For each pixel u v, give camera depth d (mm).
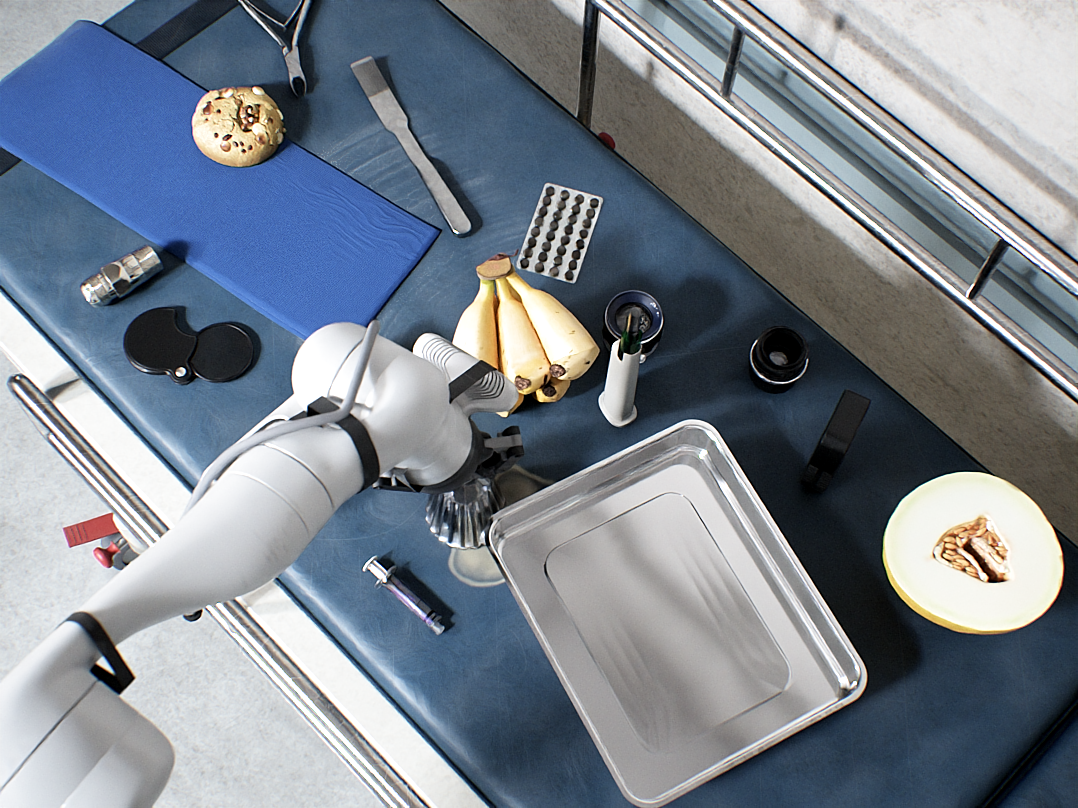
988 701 1410
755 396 1530
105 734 851
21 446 2326
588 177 1631
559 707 1400
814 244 1797
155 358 1524
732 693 1406
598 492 1483
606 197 1621
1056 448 1701
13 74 1668
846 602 1446
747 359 1547
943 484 1404
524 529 1466
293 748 2150
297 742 2154
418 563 1453
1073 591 1455
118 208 1599
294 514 959
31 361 1617
